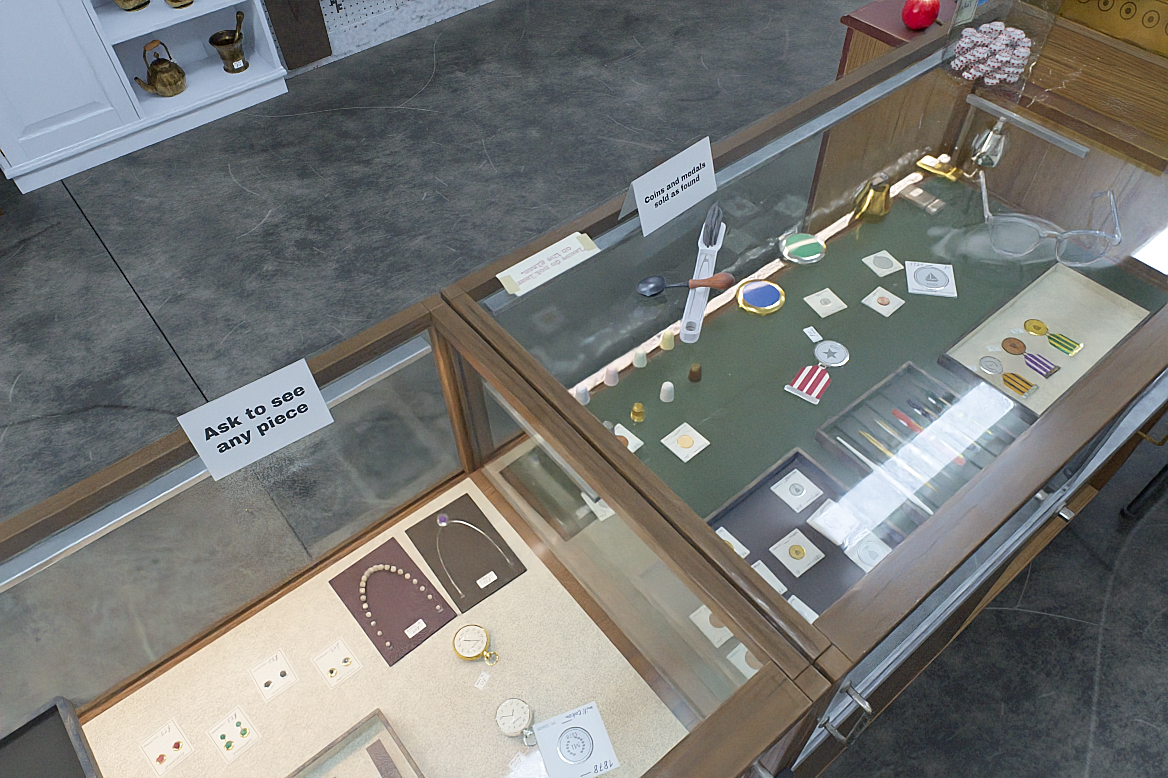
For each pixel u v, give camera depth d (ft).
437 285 7.485
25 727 2.041
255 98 9.447
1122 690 5.045
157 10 8.532
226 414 2.475
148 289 7.535
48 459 6.335
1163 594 5.436
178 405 6.650
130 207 8.315
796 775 3.453
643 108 9.262
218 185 8.518
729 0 10.855
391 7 10.142
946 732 4.911
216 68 9.455
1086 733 4.890
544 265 3.136
